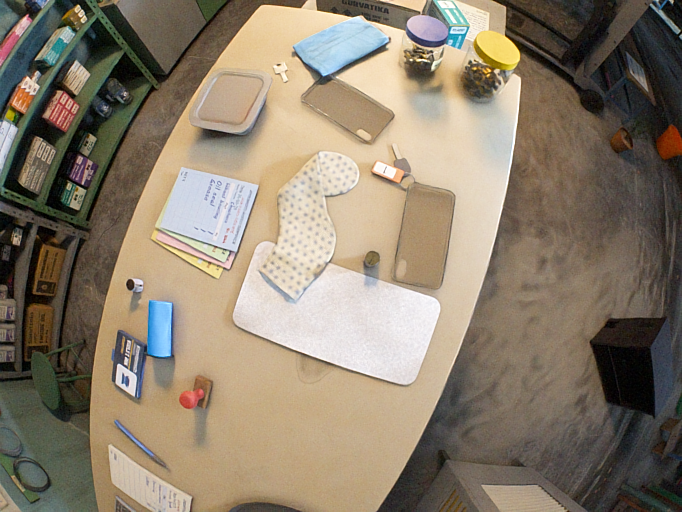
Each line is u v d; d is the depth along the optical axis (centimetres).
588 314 128.4
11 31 37.1
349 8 62.9
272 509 38.8
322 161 48.1
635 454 104.0
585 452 112.6
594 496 101.4
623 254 132.8
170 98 153.8
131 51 117.1
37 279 107.8
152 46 125.6
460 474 92.6
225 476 40.2
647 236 133.8
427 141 48.8
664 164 142.6
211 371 43.5
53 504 33.1
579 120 147.2
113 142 139.7
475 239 46.1
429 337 43.5
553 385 123.2
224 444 41.4
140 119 152.4
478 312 131.2
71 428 89.9
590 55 120.6
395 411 42.1
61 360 128.7
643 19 188.7
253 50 53.1
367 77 51.1
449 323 44.1
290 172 48.4
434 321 43.9
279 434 41.7
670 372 70.5
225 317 44.9
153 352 40.0
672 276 127.9
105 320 45.0
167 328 42.1
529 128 145.8
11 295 88.4
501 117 49.5
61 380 90.3
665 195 138.2
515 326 129.4
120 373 42.1
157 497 37.5
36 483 34.9
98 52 112.1
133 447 40.6
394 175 47.3
